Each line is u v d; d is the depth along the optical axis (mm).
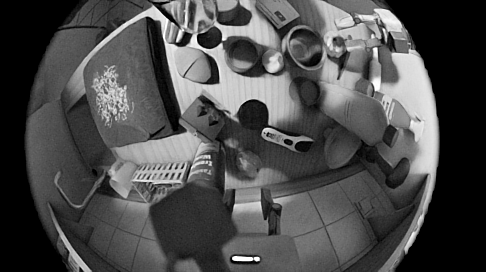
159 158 376
